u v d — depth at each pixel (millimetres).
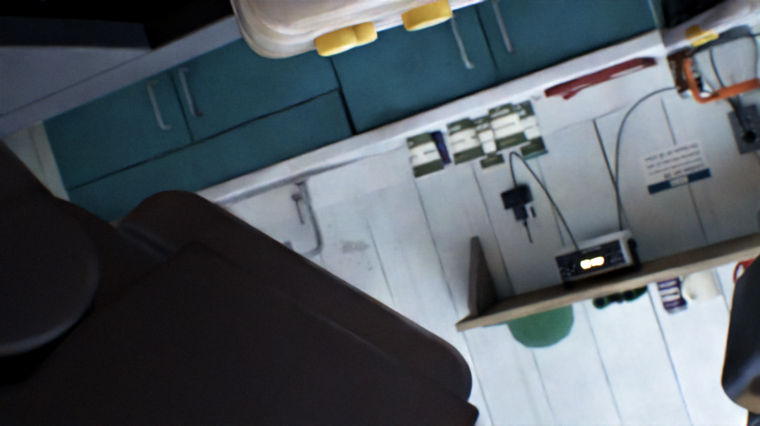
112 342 55
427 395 59
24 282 56
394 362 60
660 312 2899
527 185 2975
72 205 65
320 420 56
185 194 67
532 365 3066
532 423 3091
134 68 1013
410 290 3182
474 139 2510
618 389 2976
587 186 2929
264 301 60
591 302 2970
